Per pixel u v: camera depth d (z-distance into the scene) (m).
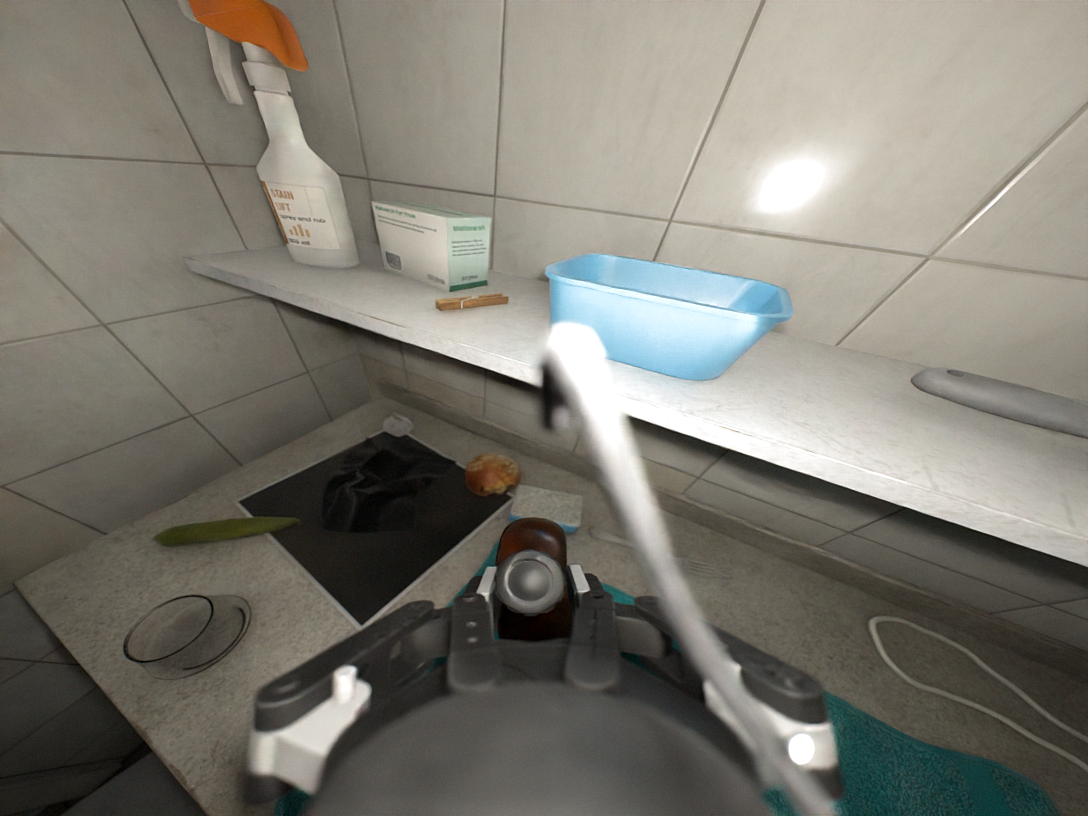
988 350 0.285
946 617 0.469
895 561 0.465
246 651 0.386
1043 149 0.213
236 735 0.331
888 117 0.232
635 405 0.223
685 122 0.280
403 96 0.367
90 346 0.417
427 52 0.330
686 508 0.571
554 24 0.277
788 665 0.087
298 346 0.640
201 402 0.552
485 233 0.345
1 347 0.363
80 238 0.369
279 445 0.719
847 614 0.481
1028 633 0.429
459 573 0.481
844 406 0.235
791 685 0.079
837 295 0.307
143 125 0.366
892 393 0.257
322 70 0.389
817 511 0.471
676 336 0.218
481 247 0.352
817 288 0.311
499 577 0.152
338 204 0.358
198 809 0.752
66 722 0.642
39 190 0.334
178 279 0.452
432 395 0.736
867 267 0.286
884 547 0.459
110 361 0.439
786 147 0.263
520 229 0.403
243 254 0.414
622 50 0.269
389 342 0.681
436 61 0.332
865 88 0.229
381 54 0.350
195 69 0.375
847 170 0.256
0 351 0.364
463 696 0.052
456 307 0.318
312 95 0.414
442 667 0.091
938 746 0.370
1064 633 0.420
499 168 0.370
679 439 0.500
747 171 0.282
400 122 0.386
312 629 0.409
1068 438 0.225
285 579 0.454
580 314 0.237
